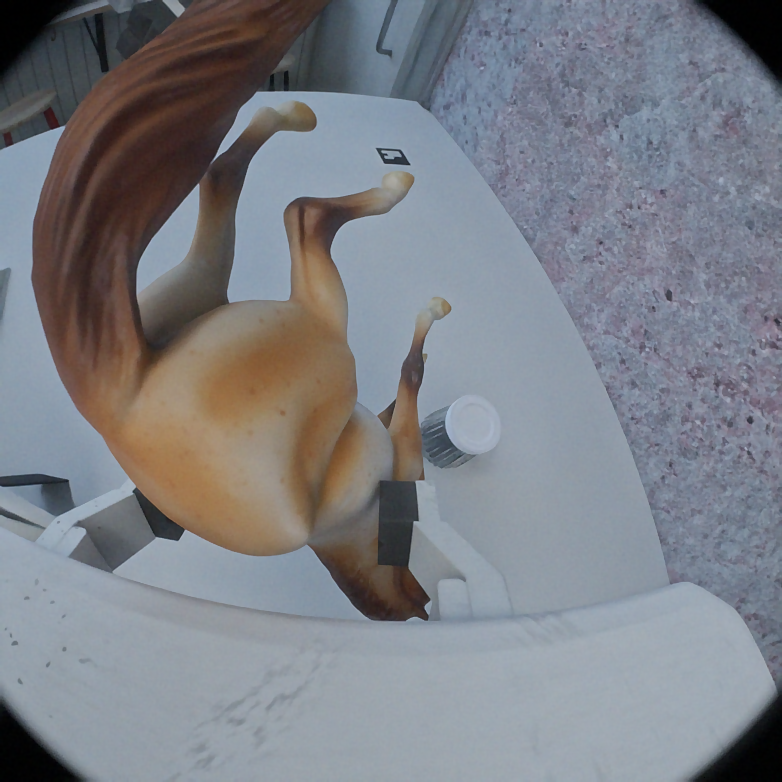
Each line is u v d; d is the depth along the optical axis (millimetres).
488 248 599
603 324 540
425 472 411
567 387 532
